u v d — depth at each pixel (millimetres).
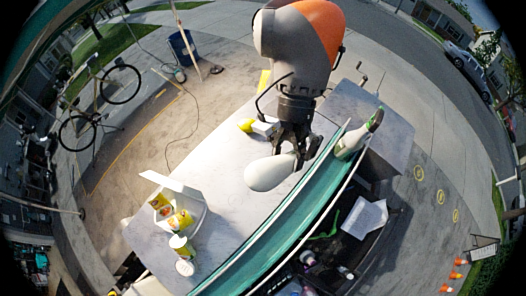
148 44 2915
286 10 178
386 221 871
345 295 605
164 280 482
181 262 493
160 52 2628
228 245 568
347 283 1101
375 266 1142
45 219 961
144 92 2128
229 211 624
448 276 738
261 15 189
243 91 2019
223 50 2449
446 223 1176
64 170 1598
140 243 548
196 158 716
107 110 2050
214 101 1966
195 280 497
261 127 258
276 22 188
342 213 947
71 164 1648
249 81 2092
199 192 543
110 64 2799
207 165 702
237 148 732
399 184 1488
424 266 993
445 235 1103
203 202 617
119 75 2463
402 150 756
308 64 218
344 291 1063
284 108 283
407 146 765
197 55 2280
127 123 1897
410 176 1515
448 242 1037
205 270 520
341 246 858
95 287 843
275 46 218
